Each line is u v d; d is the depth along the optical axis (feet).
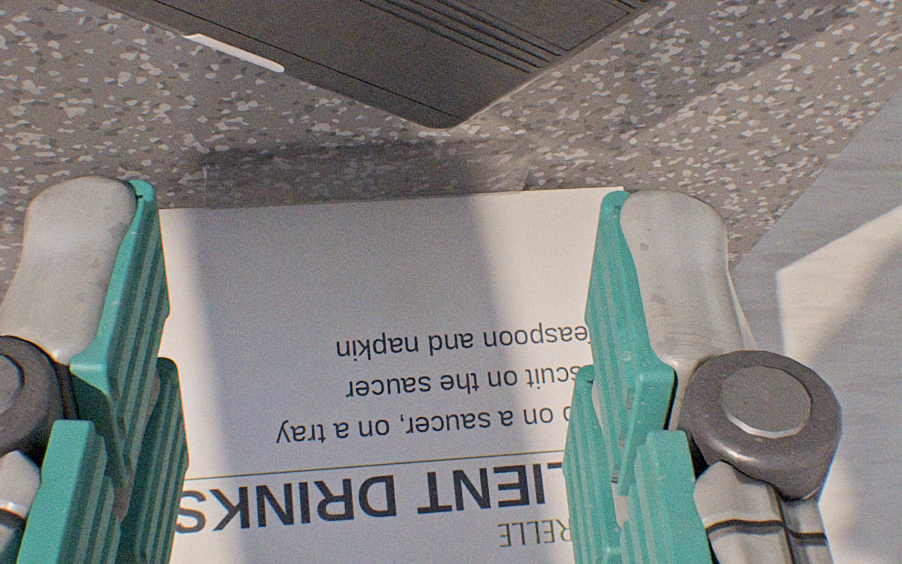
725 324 0.487
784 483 0.446
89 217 0.504
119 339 0.479
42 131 1.149
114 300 0.482
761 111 1.254
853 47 1.175
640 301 0.492
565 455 0.620
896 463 1.669
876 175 1.836
